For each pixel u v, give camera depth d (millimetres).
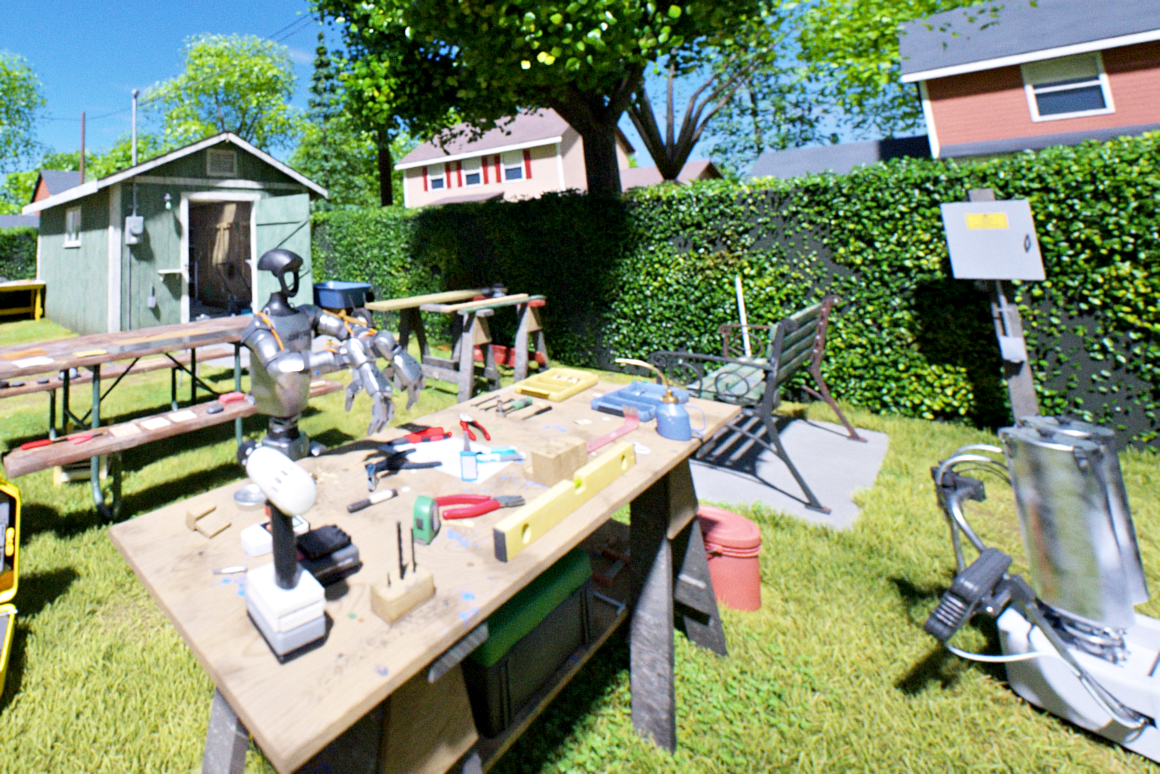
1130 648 1433
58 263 8761
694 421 1538
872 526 2159
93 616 1851
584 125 5772
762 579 1905
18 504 1790
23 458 2177
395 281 6890
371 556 936
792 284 3863
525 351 4422
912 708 1372
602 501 1100
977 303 3198
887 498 2347
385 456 1362
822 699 1424
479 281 5957
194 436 3460
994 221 2928
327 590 849
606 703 1432
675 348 4427
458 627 764
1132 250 2803
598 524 1039
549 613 1237
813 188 3794
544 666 1204
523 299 4489
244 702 647
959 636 1602
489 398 1801
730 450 3038
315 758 1049
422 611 794
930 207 3361
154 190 6957
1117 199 2845
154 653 1675
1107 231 2864
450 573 881
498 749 1058
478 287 5941
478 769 880
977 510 2332
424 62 6753
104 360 2723
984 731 1300
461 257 6141
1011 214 2884
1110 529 1335
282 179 8258
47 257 9446
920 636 1639
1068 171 2964
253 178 7928
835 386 3651
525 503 1102
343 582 867
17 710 1469
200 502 1077
